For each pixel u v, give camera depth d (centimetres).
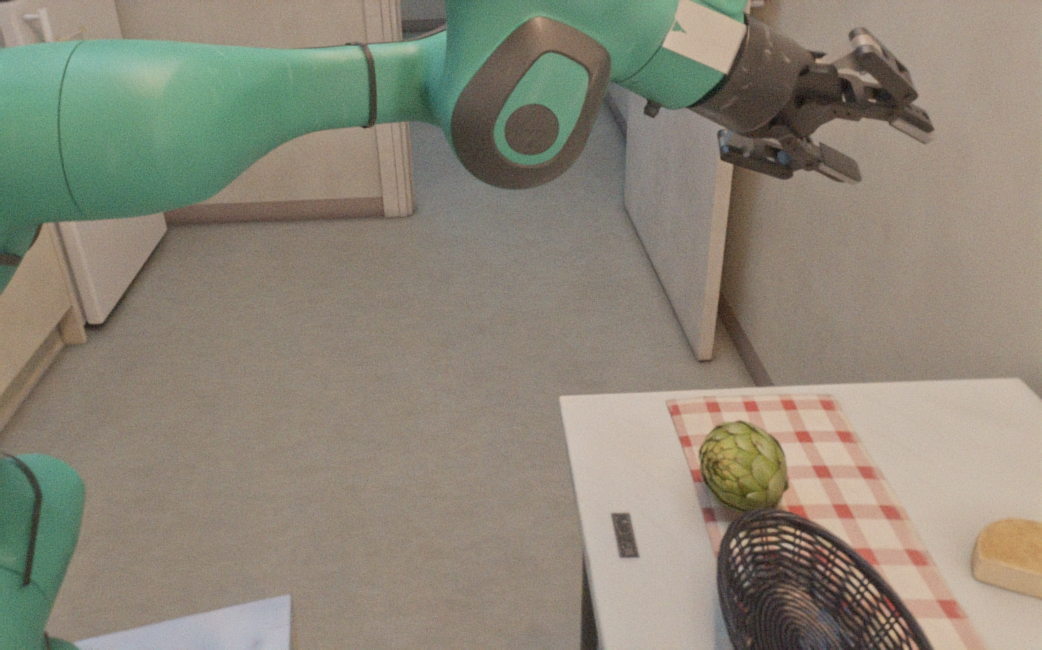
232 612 86.9
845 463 82.8
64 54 39.9
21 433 187.5
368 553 151.6
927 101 113.3
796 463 83.2
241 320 226.1
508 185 43.9
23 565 55.6
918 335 118.5
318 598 143.4
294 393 195.7
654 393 94.7
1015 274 96.7
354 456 175.1
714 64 43.0
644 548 74.9
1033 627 66.2
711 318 192.5
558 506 159.5
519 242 259.3
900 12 119.2
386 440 179.2
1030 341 94.7
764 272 180.7
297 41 254.6
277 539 155.7
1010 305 97.9
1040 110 91.1
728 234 205.2
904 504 78.1
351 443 178.9
